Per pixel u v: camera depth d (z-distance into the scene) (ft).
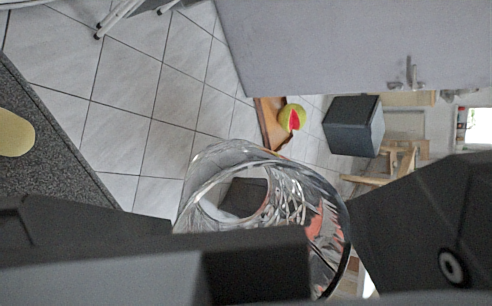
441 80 4.284
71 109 3.873
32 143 1.117
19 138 1.061
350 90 5.183
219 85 6.044
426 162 14.443
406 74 4.507
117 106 4.365
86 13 3.915
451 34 3.901
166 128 5.082
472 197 0.172
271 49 5.592
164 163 5.113
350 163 13.260
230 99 6.355
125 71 4.417
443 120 13.189
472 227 0.175
